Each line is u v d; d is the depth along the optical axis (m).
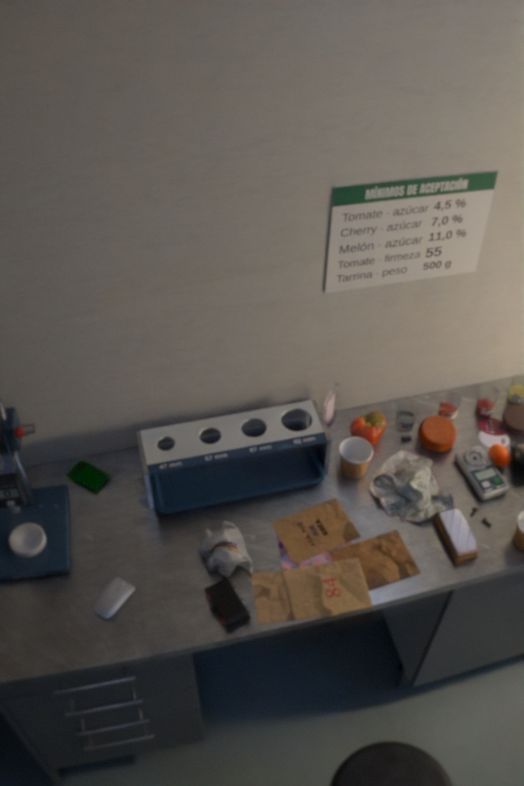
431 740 2.357
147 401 1.975
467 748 2.333
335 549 1.850
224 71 1.417
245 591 1.766
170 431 1.934
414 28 1.448
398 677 2.525
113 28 1.303
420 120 1.602
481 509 1.943
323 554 1.842
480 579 1.807
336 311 1.929
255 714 2.425
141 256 1.663
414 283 1.931
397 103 1.560
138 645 1.657
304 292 1.858
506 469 2.040
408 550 1.851
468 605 1.998
